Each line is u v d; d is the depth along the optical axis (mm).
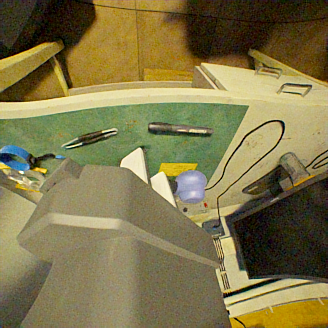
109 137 297
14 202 793
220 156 414
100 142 303
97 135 286
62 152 303
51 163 324
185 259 61
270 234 538
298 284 611
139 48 751
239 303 544
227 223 834
